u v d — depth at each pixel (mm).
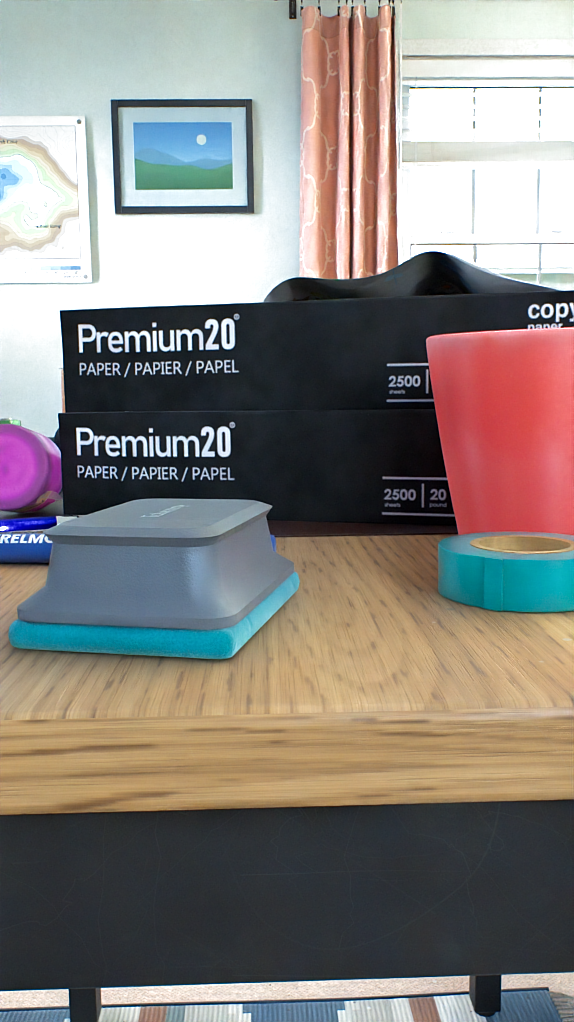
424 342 489
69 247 3547
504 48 3511
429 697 218
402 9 3495
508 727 213
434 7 3498
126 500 535
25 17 3455
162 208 3540
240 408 520
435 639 268
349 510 498
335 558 399
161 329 525
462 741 213
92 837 253
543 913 261
